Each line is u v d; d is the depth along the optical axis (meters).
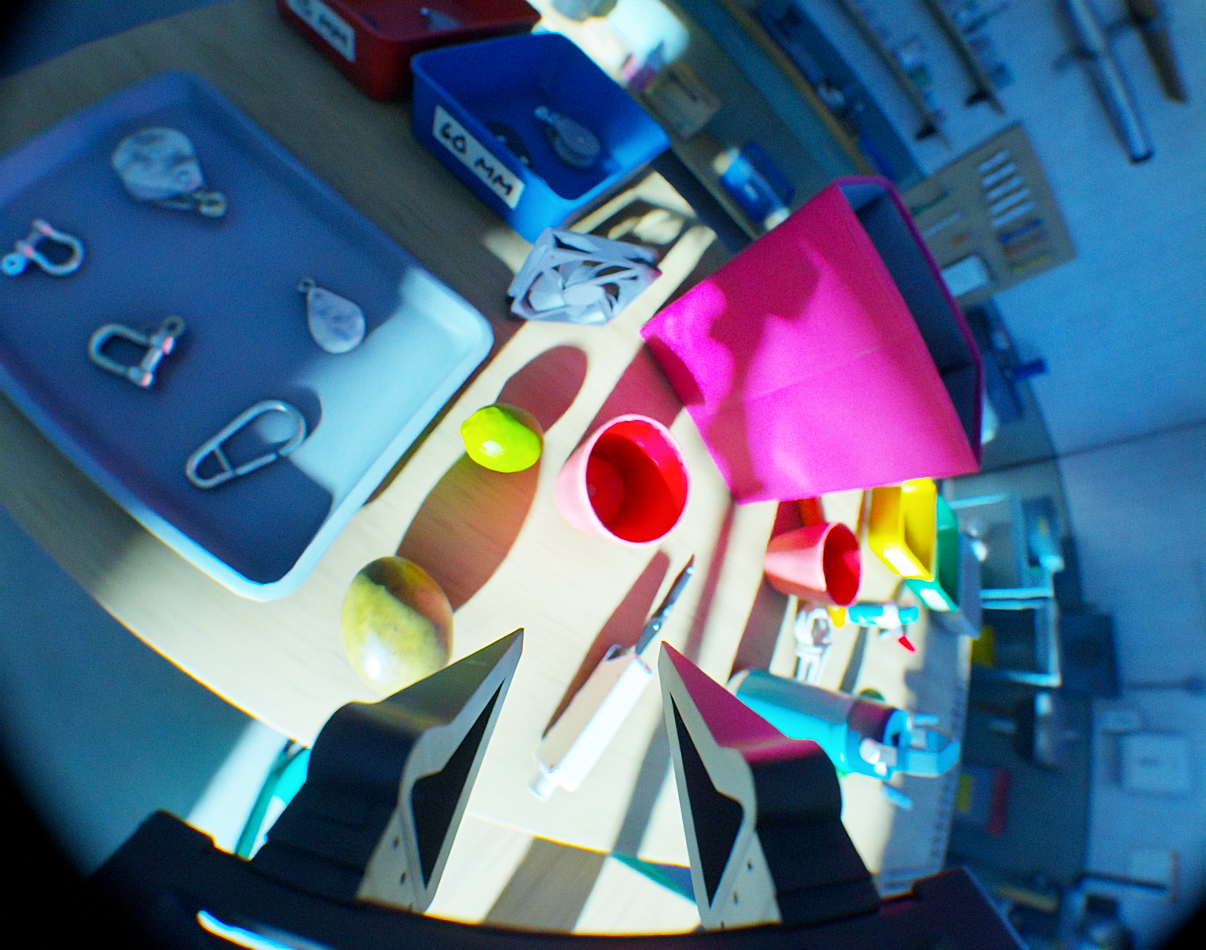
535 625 0.311
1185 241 1.369
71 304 0.162
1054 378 2.314
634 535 0.314
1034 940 0.925
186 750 0.497
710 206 2.344
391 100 0.362
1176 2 0.799
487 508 0.319
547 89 0.511
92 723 0.396
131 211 0.196
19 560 0.393
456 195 0.386
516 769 0.261
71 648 0.419
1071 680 1.662
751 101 2.037
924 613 0.740
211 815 0.471
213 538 0.190
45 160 0.144
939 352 0.487
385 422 0.287
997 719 1.913
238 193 0.252
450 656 0.228
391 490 0.279
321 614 0.225
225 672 0.177
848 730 0.277
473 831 0.299
